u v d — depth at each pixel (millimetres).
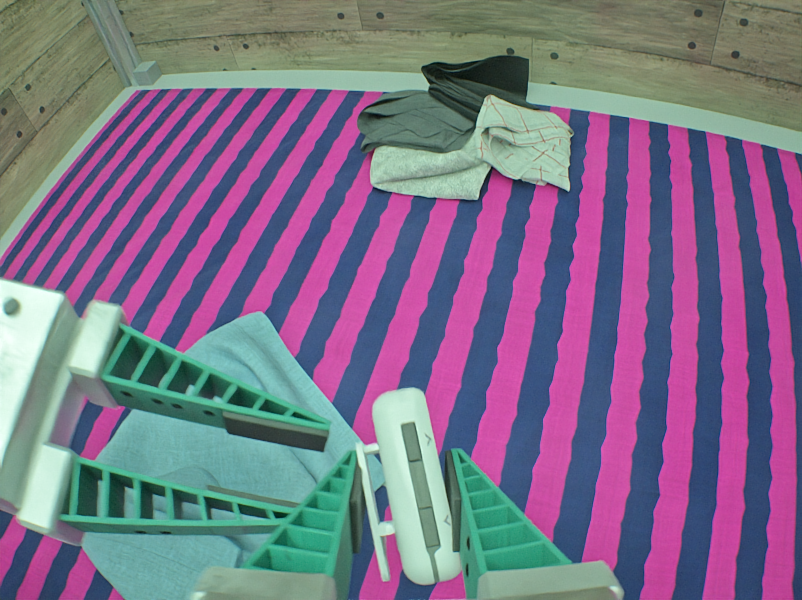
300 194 686
